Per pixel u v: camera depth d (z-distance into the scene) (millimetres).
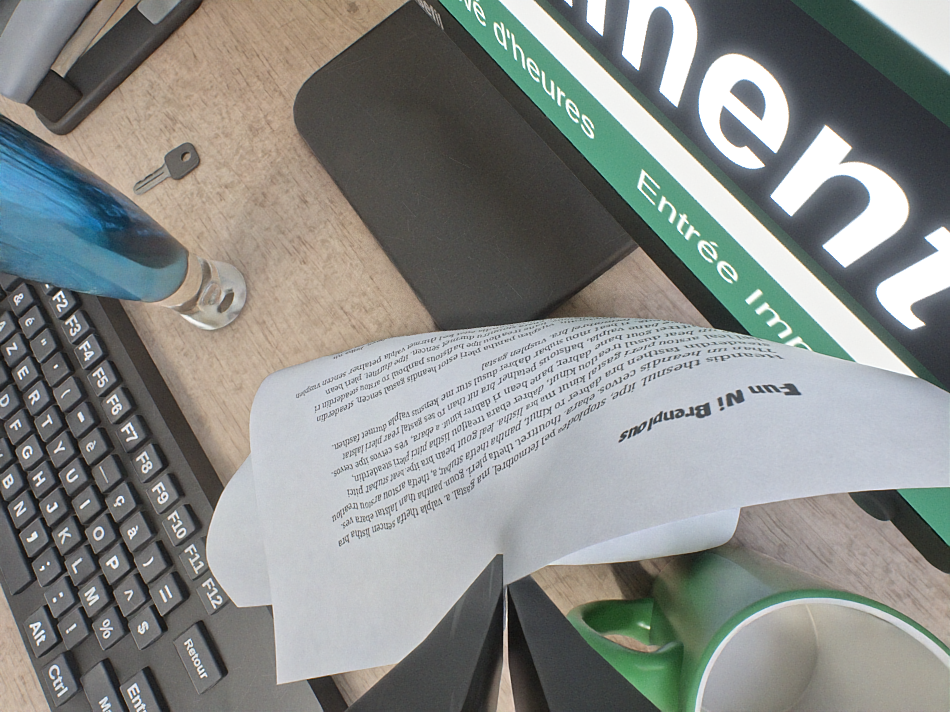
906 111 62
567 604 236
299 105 309
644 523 81
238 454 281
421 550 149
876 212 75
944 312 76
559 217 264
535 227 265
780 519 228
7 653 279
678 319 254
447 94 292
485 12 149
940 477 63
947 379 84
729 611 146
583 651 77
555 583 239
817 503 227
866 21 60
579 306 265
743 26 75
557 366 143
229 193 319
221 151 327
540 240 263
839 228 84
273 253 304
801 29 67
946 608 211
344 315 287
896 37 58
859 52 63
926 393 78
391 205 283
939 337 80
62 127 347
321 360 211
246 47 341
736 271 121
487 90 288
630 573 234
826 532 224
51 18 305
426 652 77
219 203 318
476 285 264
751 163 92
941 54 55
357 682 245
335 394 194
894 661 160
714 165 102
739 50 78
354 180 291
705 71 87
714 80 87
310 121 305
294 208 308
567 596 237
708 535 198
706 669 139
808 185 83
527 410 141
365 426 183
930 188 66
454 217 275
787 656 211
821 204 84
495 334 175
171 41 354
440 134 287
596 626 194
